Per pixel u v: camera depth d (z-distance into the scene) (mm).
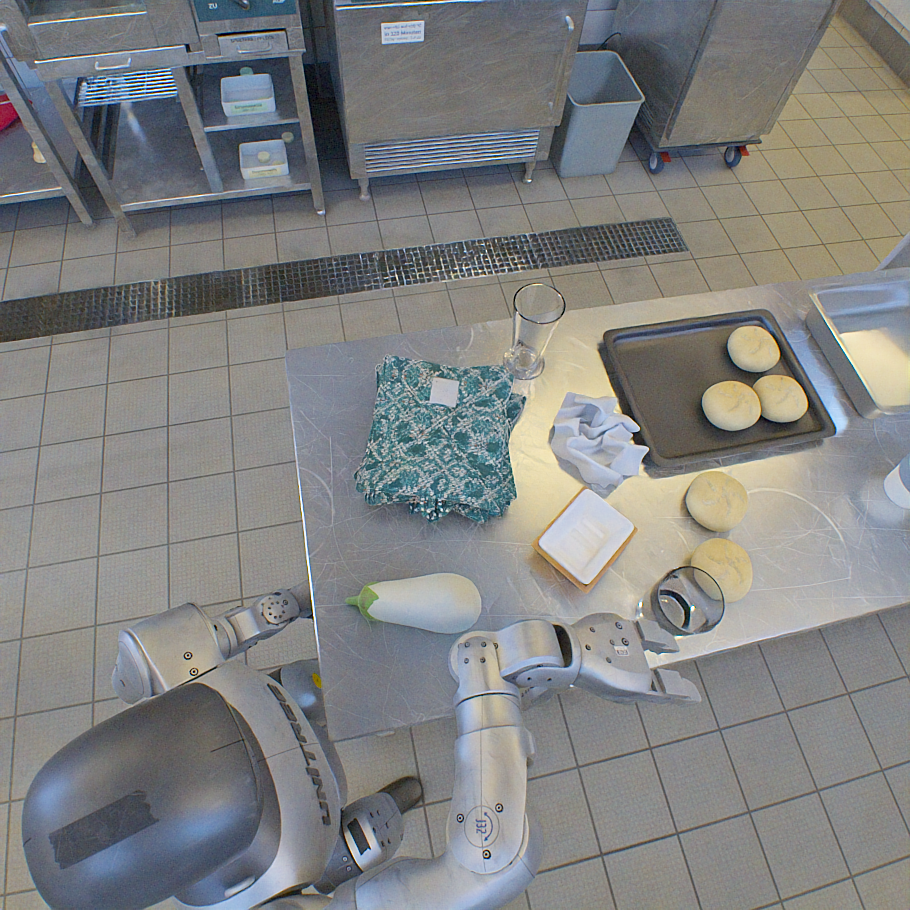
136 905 318
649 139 2458
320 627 789
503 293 2222
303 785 522
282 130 2353
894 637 1698
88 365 1989
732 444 947
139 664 529
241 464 1851
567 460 922
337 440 918
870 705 1608
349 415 939
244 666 571
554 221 2413
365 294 2188
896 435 974
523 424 947
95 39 1583
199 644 552
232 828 333
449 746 1517
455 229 2364
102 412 1910
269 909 449
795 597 839
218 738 350
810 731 1571
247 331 2085
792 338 1058
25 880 1328
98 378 1968
